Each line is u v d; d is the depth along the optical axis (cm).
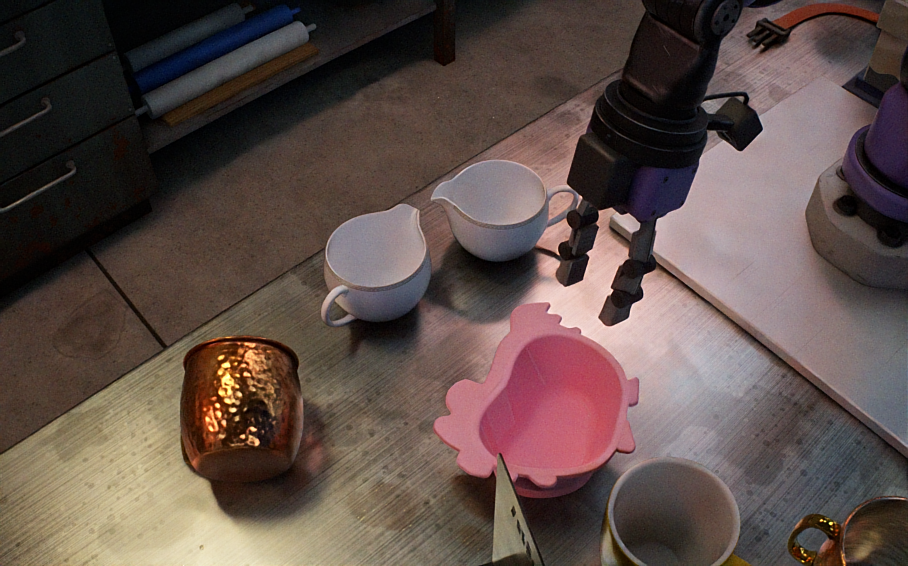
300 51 220.9
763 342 77.0
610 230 86.7
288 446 64.2
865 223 79.3
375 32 228.6
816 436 71.1
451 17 241.2
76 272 199.5
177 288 196.5
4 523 65.3
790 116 96.8
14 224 179.0
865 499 67.1
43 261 197.1
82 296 194.7
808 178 90.0
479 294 81.3
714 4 43.6
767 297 79.2
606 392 69.6
